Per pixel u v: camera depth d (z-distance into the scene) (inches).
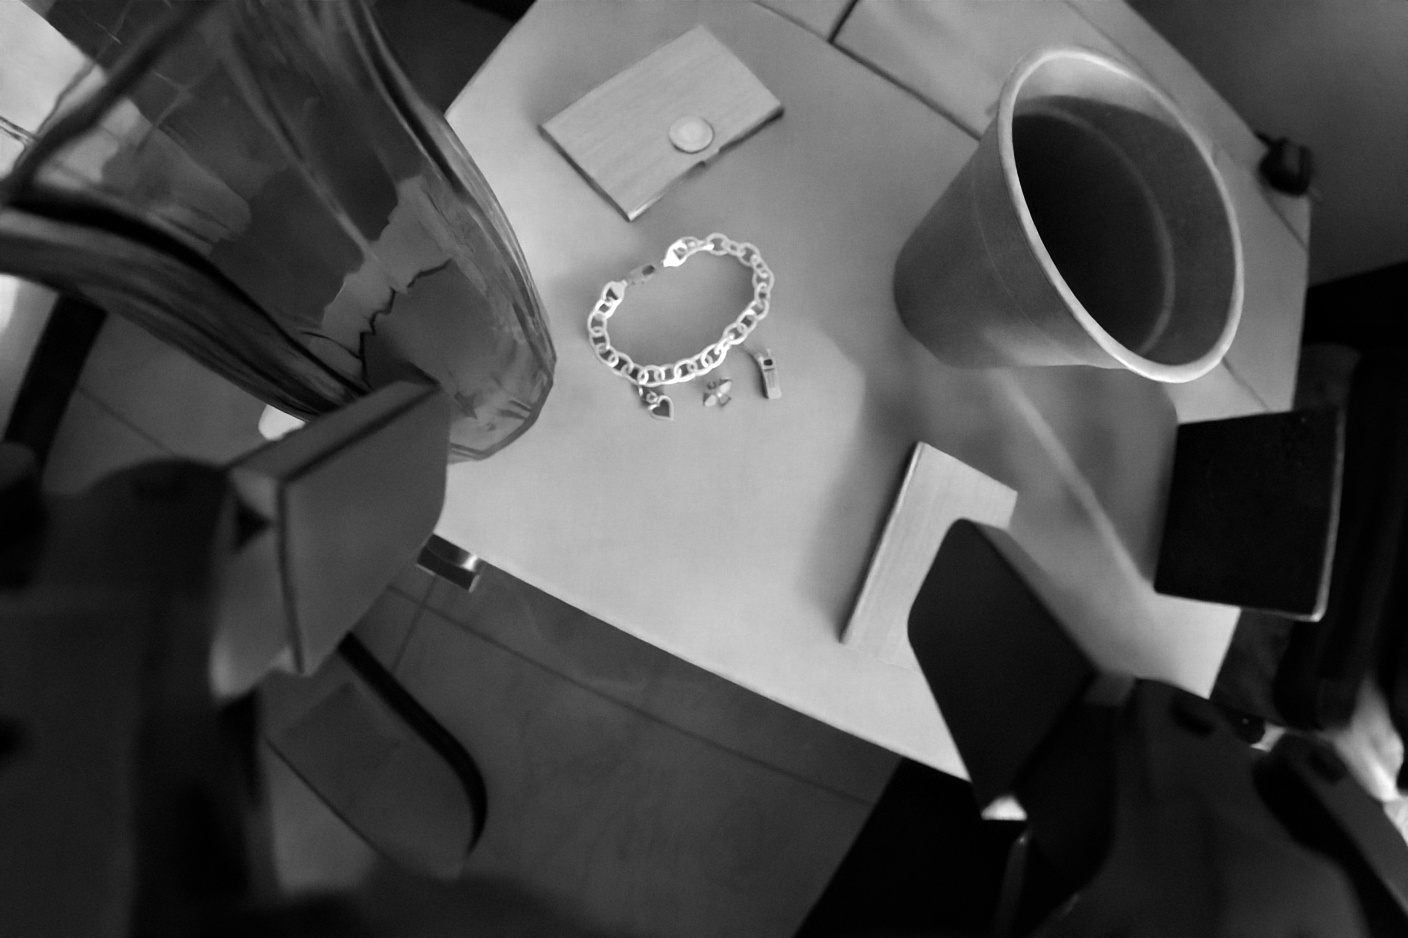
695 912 31.79
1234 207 11.58
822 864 32.97
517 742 30.29
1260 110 14.02
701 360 9.25
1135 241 7.54
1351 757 12.63
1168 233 7.02
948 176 10.08
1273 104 13.42
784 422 9.57
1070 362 7.25
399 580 29.37
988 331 7.67
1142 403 10.82
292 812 17.61
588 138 8.79
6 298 18.93
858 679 9.79
